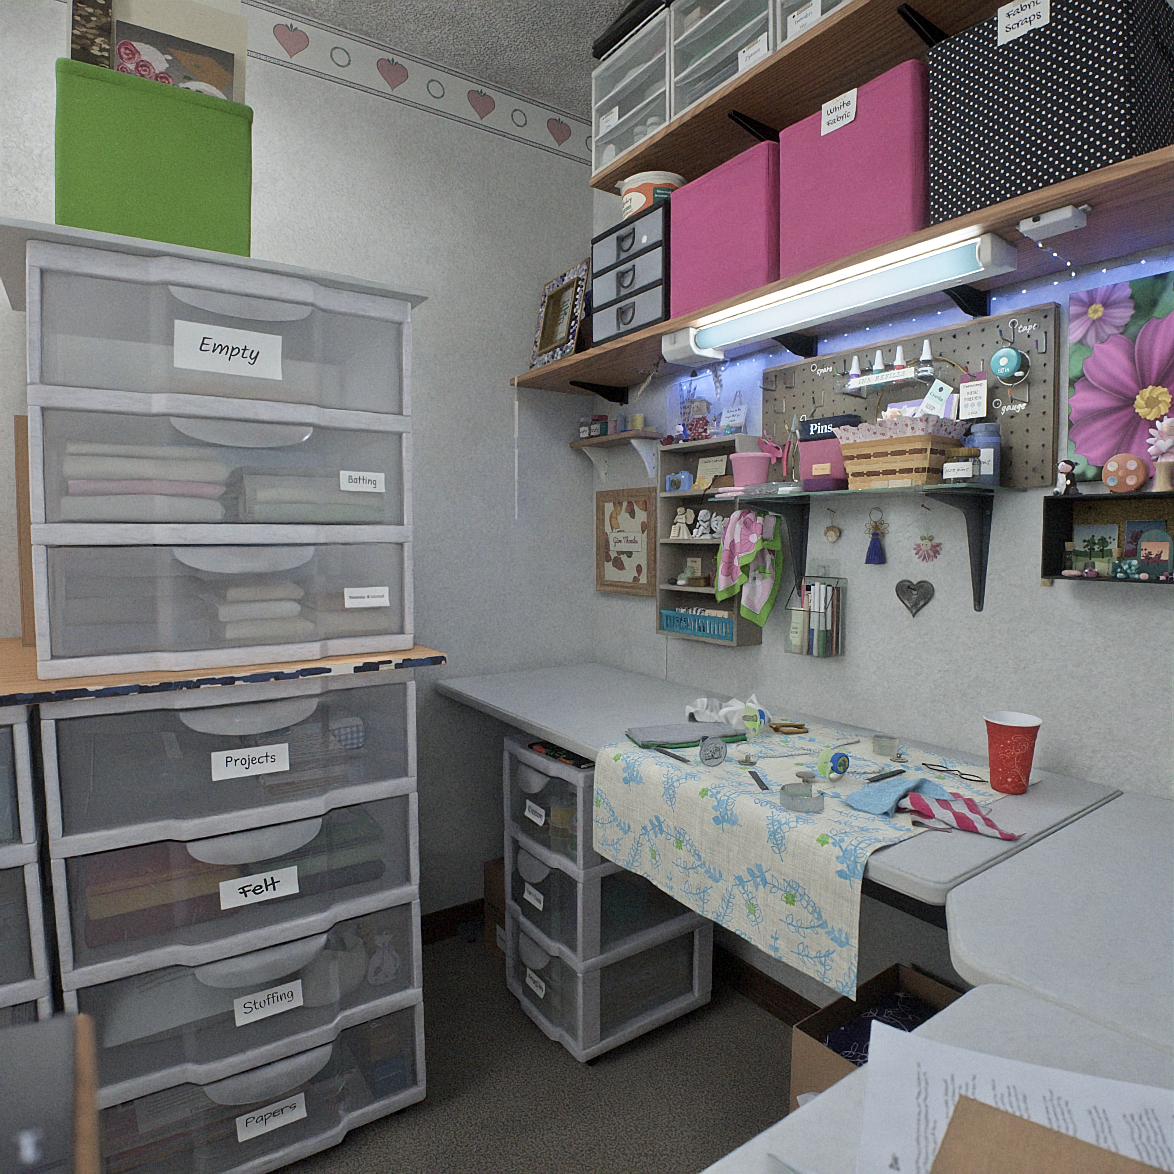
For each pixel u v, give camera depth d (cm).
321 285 116.5
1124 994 57.5
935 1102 46.7
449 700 198.0
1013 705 121.2
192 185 107.5
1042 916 70.6
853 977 86.2
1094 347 107.1
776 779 113.3
